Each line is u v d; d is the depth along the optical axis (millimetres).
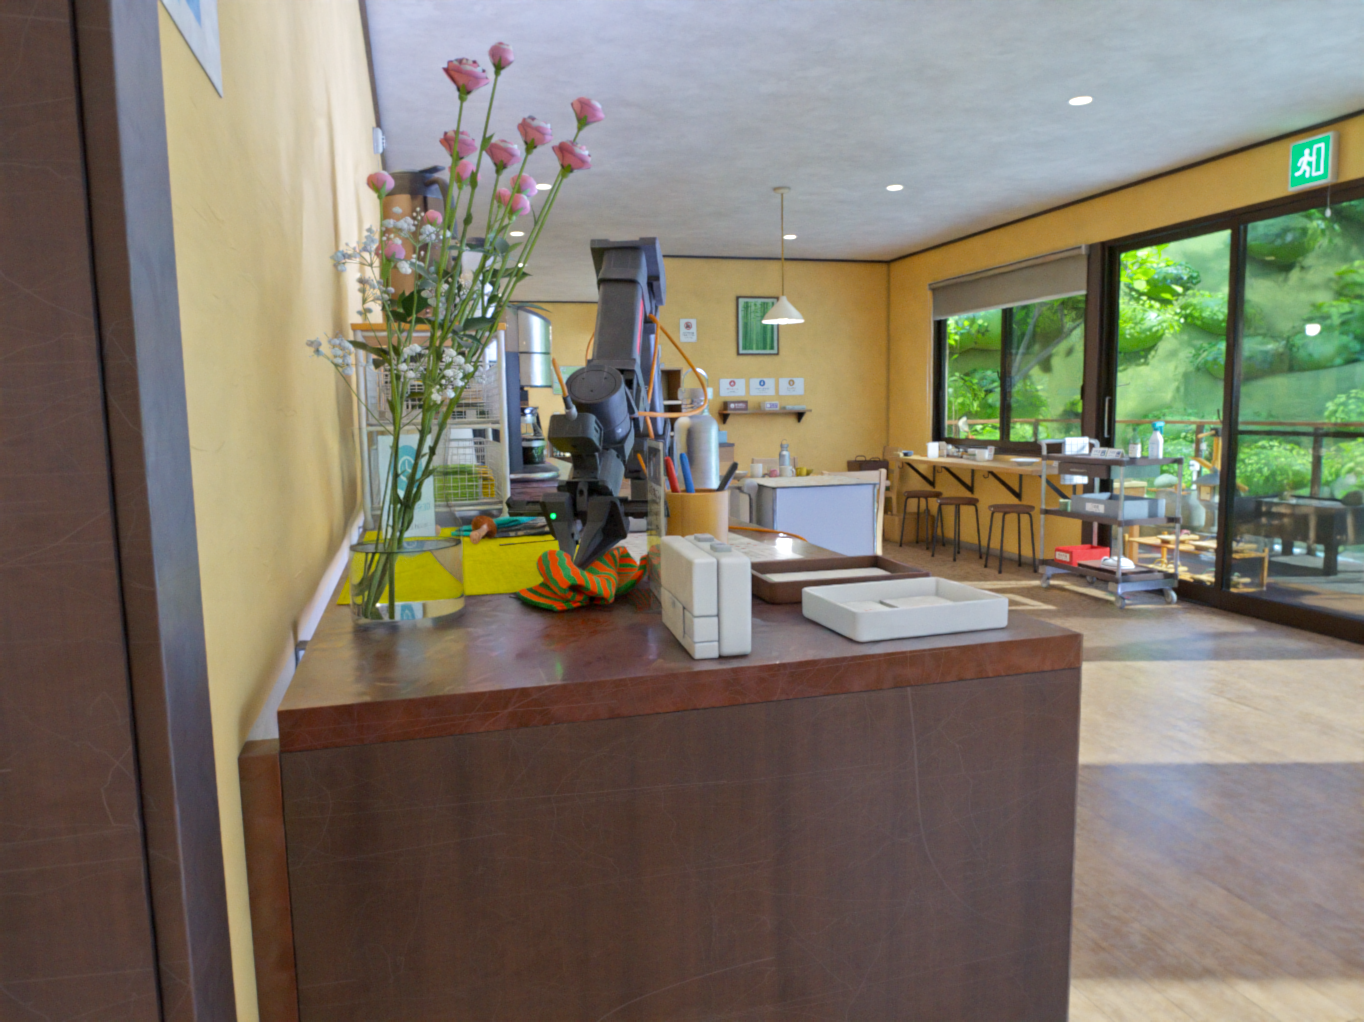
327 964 610
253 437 698
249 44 764
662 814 661
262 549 713
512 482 2421
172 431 414
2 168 346
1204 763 3017
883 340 8654
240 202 690
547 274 9029
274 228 860
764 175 5315
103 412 366
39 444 359
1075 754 751
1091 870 2345
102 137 357
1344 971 1903
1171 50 3495
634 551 1202
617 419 977
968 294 7388
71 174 352
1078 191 5850
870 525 3726
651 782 656
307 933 604
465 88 643
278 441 822
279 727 586
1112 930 2076
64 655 369
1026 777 740
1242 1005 1805
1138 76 3775
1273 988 1855
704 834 671
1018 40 3381
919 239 7481
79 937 381
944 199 6023
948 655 709
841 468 8680
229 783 556
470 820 625
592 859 651
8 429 355
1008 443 7028
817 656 687
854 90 3898
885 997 728
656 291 1225
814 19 3169
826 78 3748
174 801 390
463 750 618
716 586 681
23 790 370
